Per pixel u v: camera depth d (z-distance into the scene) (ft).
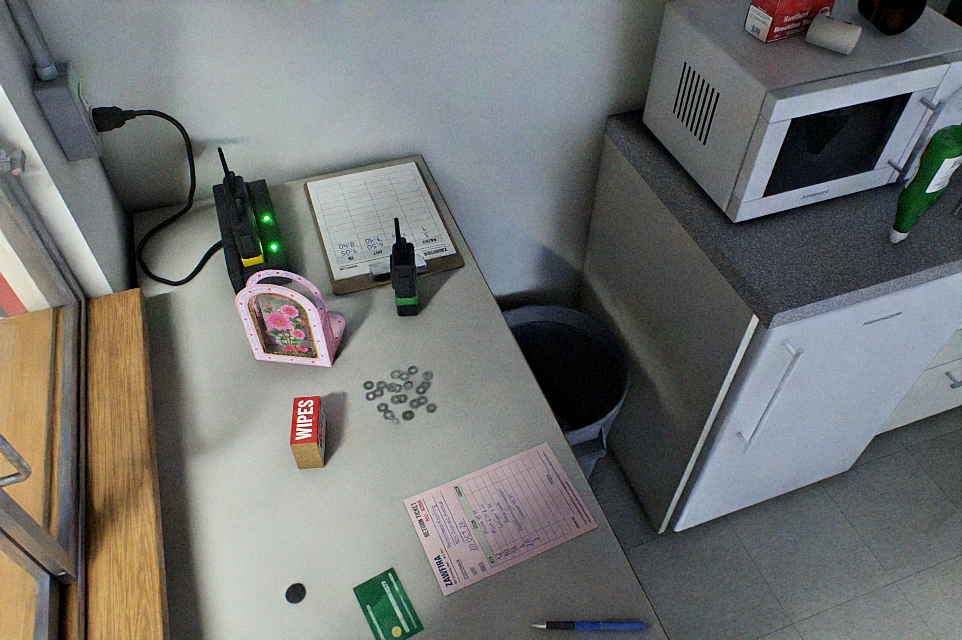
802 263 4.167
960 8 4.838
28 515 2.354
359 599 2.841
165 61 3.851
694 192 4.595
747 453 4.940
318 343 3.482
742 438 4.951
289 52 4.047
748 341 4.295
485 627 2.778
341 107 4.402
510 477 3.207
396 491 3.160
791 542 6.181
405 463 3.253
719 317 4.431
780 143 3.948
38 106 3.166
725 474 5.487
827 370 4.760
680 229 4.604
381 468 3.235
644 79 5.051
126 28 3.669
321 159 4.616
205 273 4.050
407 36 4.220
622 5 4.565
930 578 5.979
